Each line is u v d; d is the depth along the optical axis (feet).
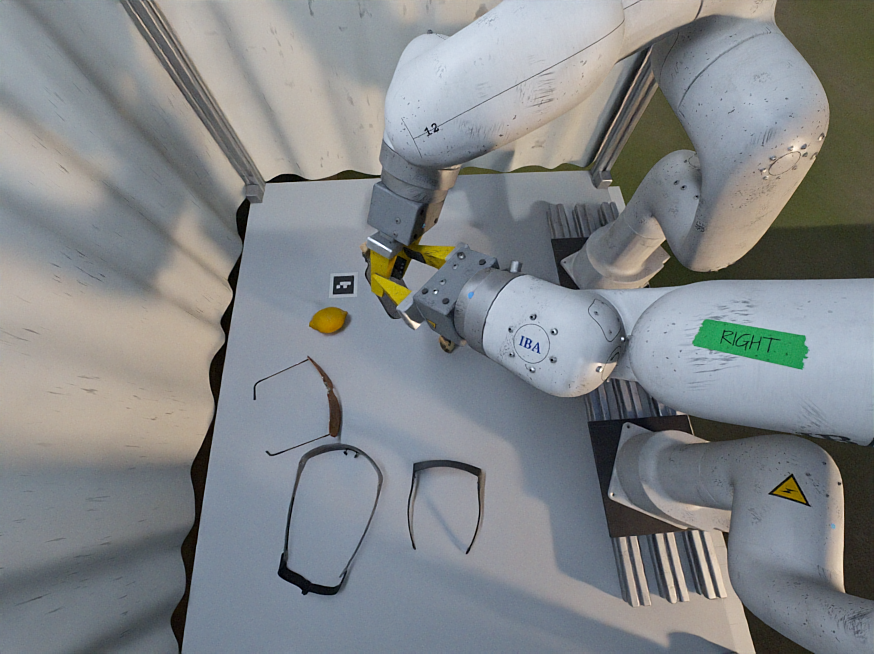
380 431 2.057
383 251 1.176
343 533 1.868
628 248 1.854
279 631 1.712
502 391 2.151
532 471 1.992
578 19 0.665
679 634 1.728
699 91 0.904
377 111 2.280
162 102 1.851
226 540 1.847
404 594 1.775
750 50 0.823
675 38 0.949
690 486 1.417
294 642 1.697
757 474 1.106
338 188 2.684
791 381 0.502
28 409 1.128
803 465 1.042
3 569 1.028
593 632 1.728
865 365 0.452
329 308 2.172
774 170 0.865
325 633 1.712
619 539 1.789
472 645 1.704
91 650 1.285
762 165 0.856
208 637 1.697
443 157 0.852
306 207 2.617
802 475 1.031
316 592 1.717
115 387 1.440
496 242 2.531
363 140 2.443
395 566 1.818
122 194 1.576
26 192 1.184
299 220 2.574
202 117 2.061
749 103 0.813
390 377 2.171
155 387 1.663
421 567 1.819
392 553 1.839
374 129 2.376
